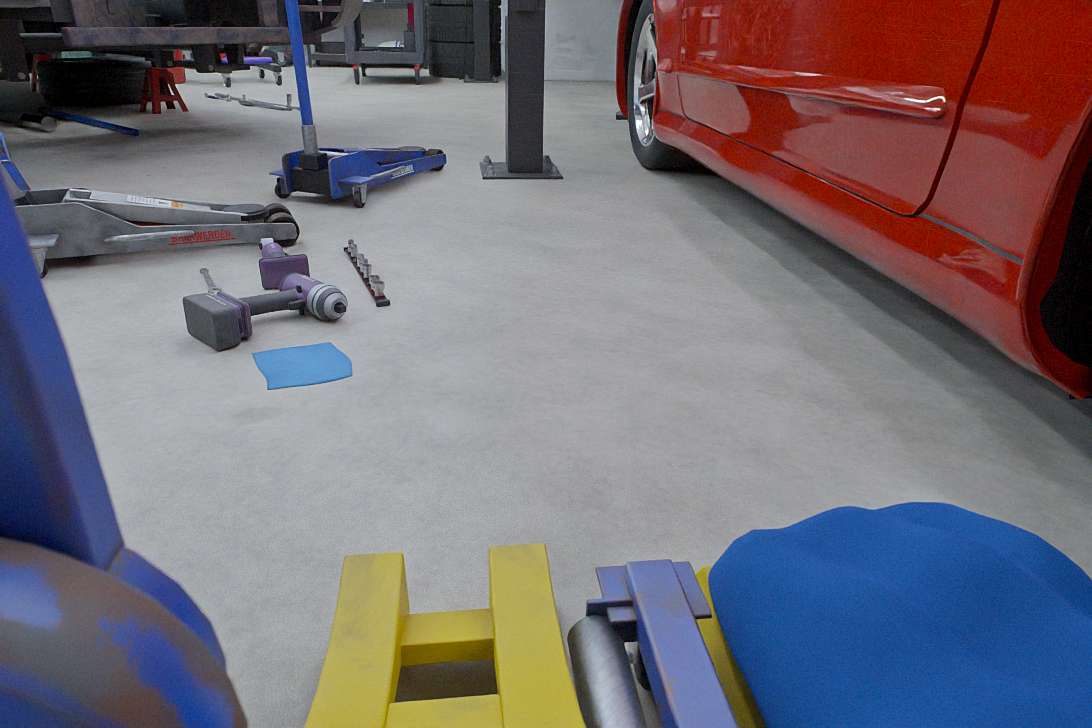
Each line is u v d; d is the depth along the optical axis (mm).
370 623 626
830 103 1389
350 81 6294
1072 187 861
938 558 559
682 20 2282
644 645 605
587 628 628
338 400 1170
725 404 1184
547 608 646
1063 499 966
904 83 1154
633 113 3112
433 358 1318
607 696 565
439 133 3734
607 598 644
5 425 212
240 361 1291
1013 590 527
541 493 955
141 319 1453
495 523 897
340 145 3345
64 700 196
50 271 1700
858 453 1059
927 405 1195
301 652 711
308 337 1391
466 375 1259
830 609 536
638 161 3135
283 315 1487
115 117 4015
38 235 1666
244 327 1359
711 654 700
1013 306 917
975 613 529
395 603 649
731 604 629
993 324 963
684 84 2282
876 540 604
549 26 6631
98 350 1319
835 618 530
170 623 235
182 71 5790
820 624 536
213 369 1260
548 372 1276
